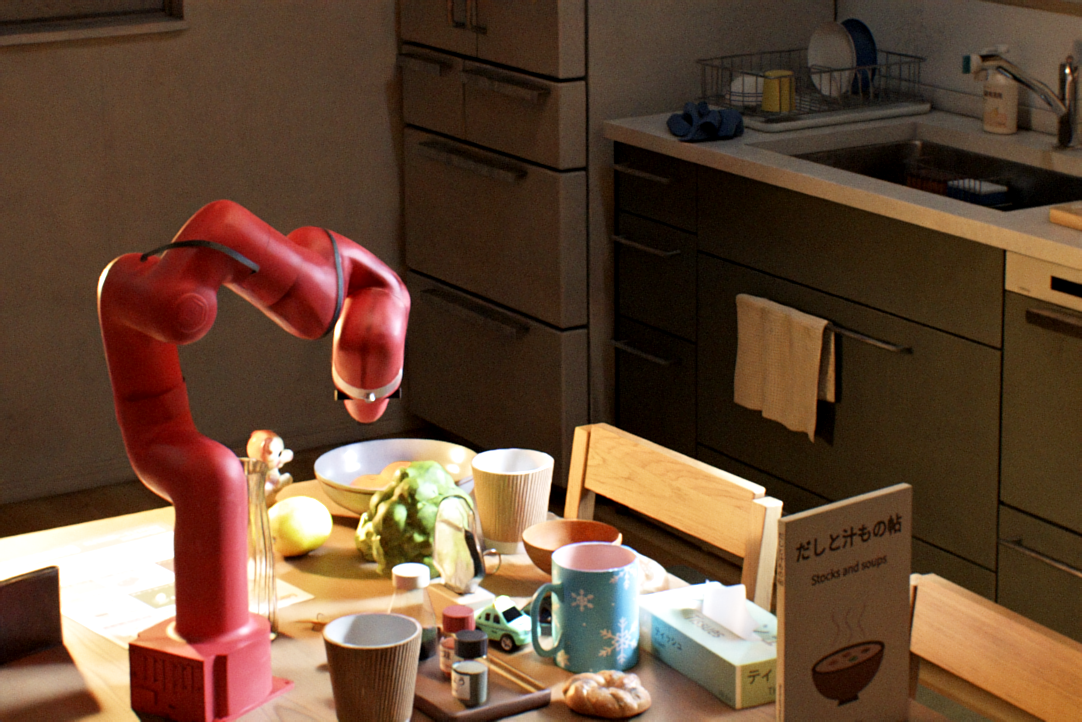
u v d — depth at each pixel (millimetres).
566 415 5645
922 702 4662
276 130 5982
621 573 2952
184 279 2789
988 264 4549
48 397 5814
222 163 5928
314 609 3179
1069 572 4405
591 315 5633
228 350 6017
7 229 5698
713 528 3405
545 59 5530
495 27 5691
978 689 4727
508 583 3256
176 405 2945
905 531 2796
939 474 4730
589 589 2948
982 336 4585
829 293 4960
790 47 5777
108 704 2908
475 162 5765
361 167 6110
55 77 5693
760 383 5100
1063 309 4402
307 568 3318
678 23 5616
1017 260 4484
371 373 2944
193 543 2856
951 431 4687
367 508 3415
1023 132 5312
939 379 4698
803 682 2734
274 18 5932
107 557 3366
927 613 3022
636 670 2981
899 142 5427
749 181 5120
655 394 5496
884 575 2786
